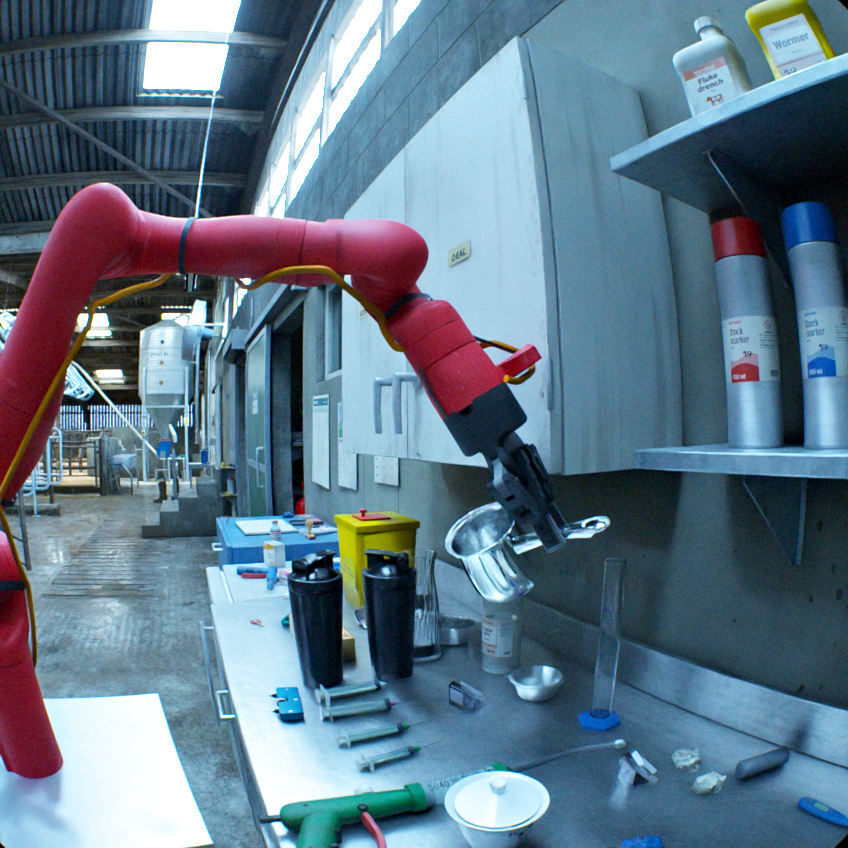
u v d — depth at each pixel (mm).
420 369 525
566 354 600
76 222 402
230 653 903
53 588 3526
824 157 394
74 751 500
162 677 2365
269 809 453
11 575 460
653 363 667
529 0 923
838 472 316
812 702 435
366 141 1941
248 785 1138
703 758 491
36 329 406
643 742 564
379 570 825
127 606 3411
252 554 1867
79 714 603
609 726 614
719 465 432
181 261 498
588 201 628
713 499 643
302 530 2131
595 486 867
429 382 523
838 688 415
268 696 744
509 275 658
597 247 630
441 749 605
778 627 521
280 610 1180
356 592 1179
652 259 677
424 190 880
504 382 525
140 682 2257
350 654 903
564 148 616
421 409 901
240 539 1988
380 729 640
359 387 1192
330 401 2340
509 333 663
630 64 705
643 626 746
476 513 634
